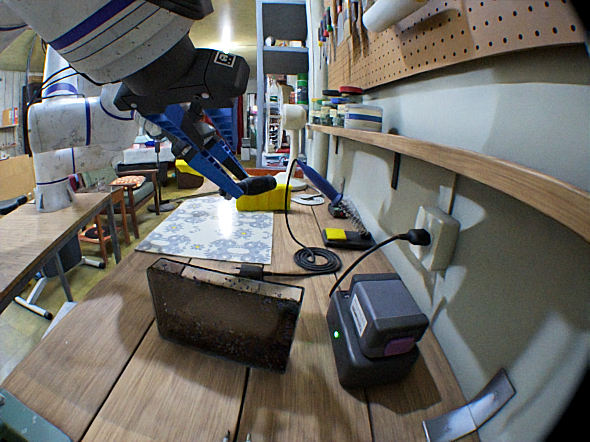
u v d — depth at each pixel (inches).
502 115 5.61
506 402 2.46
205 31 130.80
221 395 8.27
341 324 9.85
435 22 8.08
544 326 2.38
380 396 7.09
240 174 17.89
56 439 4.47
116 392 7.81
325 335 11.32
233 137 10.47
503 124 5.65
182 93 7.50
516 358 3.20
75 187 102.69
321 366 9.42
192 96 7.59
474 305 7.00
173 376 9.11
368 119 17.21
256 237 22.52
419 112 13.32
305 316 12.90
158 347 10.71
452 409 4.85
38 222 30.09
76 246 71.68
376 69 18.27
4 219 30.34
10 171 76.80
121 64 5.09
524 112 4.18
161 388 8.41
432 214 10.55
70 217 32.44
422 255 11.12
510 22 2.90
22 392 6.17
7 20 3.44
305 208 30.30
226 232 23.54
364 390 7.79
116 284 15.45
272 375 9.24
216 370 9.57
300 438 6.06
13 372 6.97
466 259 8.37
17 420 4.44
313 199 33.77
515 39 3.06
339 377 8.36
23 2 2.69
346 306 10.88
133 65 5.21
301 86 52.94
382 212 20.30
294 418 6.99
